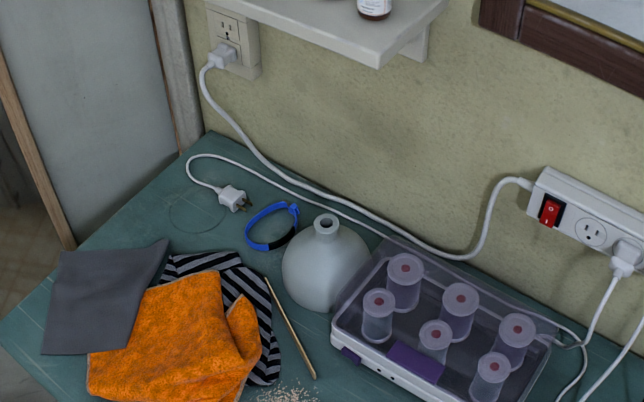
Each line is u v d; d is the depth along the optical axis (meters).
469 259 0.897
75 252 0.906
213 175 0.993
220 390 0.741
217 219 0.940
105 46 0.982
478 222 0.841
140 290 0.842
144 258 0.895
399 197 0.907
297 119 0.935
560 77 0.631
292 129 0.956
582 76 0.613
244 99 0.980
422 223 0.911
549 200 0.691
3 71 0.920
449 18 0.671
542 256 0.805
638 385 0.751
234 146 1.031
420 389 0.740
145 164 1.178
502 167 0.757
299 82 0.882
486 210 0.818
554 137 0.683
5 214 1.114
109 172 1.157
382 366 0.760
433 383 0.672
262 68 0.910
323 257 0.813
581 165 0.682
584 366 0.770
